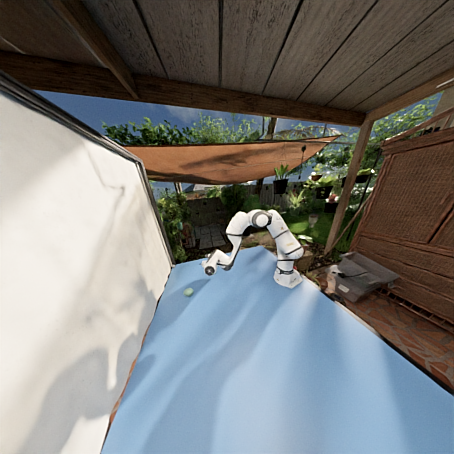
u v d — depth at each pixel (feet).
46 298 0.883
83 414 0.985
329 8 1.949
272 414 1.134
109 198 1.679
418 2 1.973
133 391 1.346
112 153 1.892
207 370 1.458
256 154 5.766
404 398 1.156
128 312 1.663
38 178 0.961
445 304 3.118
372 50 2.618
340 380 1.296
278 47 2.437
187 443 1.035
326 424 1.064
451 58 2.936
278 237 2.220
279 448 0.982
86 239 1.263
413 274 3.539
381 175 3.813
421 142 3.030
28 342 0.778
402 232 3.607
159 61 2.544
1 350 0.680
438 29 2.349
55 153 1.102
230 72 2.880
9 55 2.224
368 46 2.537
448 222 2.892
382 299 4.312
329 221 13.695
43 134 1.038
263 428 1.071
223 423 1.111
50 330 0.875
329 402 1.170
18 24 1.896
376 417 1.075
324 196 6.187
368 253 4.449
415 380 1.253
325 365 1.413
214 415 1.155
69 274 1.054
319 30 2.220
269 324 1.900
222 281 2.936
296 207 6.135
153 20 1.942
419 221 3.283
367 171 6.591
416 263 3.449
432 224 3.108
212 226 16.691
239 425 1.094
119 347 1.433
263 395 1.244
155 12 1.867
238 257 3.973
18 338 0.744
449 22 2.266
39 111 1.034
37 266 0.875
